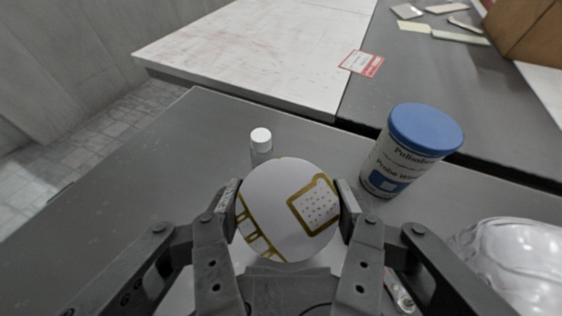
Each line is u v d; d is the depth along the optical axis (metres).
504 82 0.592
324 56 0.630
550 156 0.413
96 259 0.254
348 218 0.102
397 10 0.936
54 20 1.232
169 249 0.087
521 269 0.168
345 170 0.362
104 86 1.599
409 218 0.312
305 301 0.062
